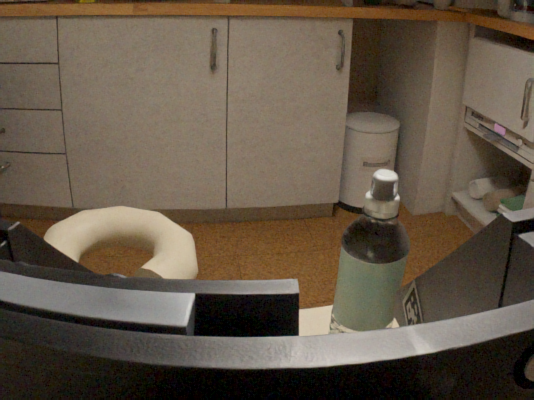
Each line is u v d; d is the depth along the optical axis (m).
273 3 1.665
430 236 1.731
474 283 0.088
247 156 1.720
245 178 1.737
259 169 1.738
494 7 1.833
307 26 1.657
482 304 0.083
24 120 1.556
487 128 1.674
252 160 1.726
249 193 1.752
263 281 0.059
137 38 1.569
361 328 0.380
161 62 1.599
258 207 1.842
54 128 1.581
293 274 1.503
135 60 1.583
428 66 1.816
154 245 0.665
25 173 1.594
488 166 1.871
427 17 1.704
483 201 1.714
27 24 1.493
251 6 1.590
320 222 1.857
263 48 1.647
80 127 1.596
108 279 0.058
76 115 1.586
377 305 0.374
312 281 1.465
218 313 0.056
